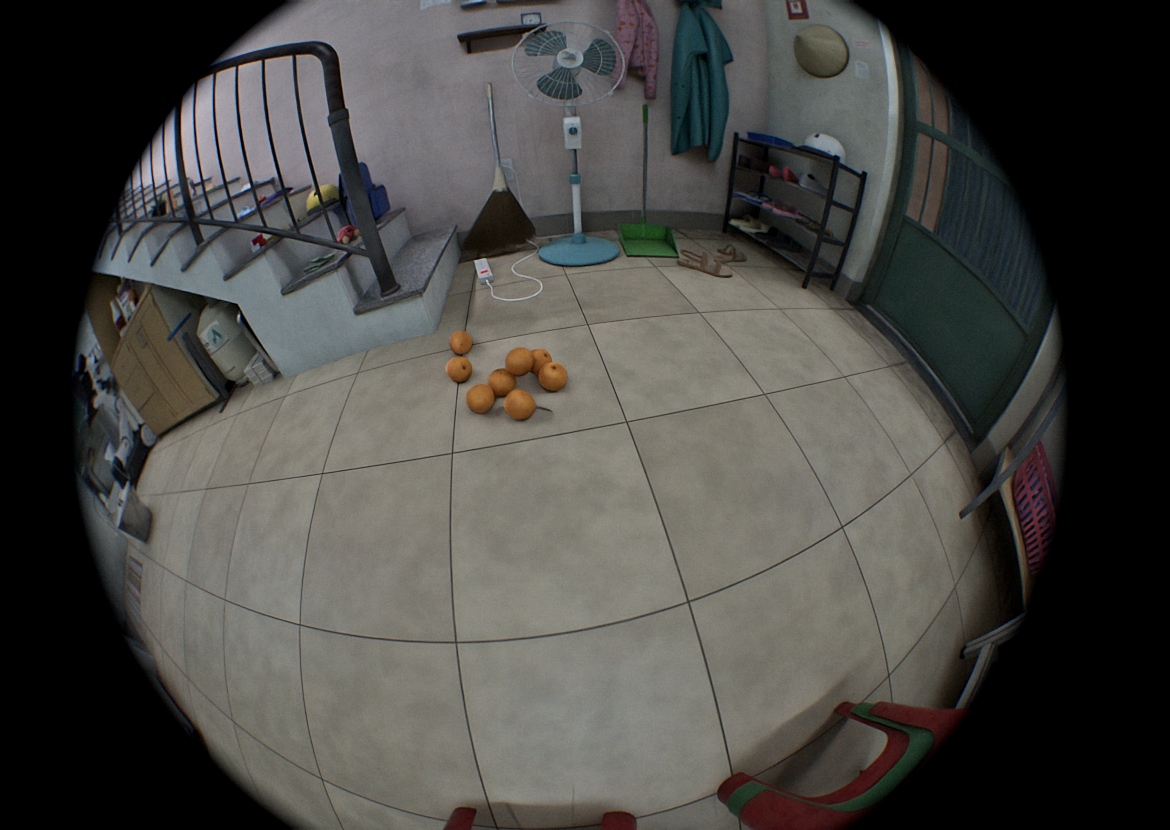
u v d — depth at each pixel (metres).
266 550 0.474
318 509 0.563
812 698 0.252
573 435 0.673
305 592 0.426
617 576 0.474
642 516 0.542
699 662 0.358
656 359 0.821
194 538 0.433
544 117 1.055
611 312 0.987
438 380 0.822
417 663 0.369
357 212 0.627
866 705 0.156
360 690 0.312
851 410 0.656
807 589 0.398
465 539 0.529
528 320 0.983
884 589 0.338
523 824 0.156
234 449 0.697
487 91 0.870
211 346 0.713
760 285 1.132
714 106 0.912
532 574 0.484
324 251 0.907
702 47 0.631
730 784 0.171
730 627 0.388
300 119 0.328
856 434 0.602
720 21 0.498
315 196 0.852
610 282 1.135
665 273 1.184
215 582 0.366
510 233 1.342
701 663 0.356
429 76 0.734
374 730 0.259
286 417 0.781
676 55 0.705
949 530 0.338
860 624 0.314
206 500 0.542
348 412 0.768
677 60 0.723
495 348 0.896
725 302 1.022
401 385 0.823
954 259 0.417
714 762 0.222
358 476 0.625
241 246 0.578
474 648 0.397
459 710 0.318
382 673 0.345
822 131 0.722
